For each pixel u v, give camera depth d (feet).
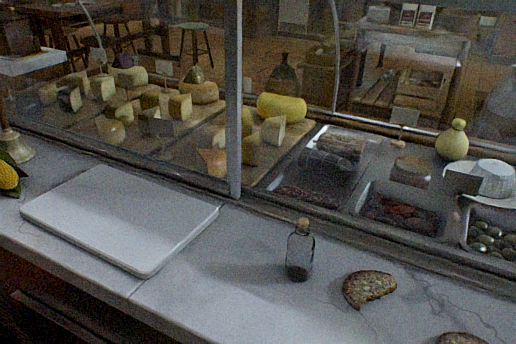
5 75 3.959
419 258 2.040
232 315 1.722
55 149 2.971
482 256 2.093
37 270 2.564
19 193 2.435
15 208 2.342
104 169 2.640
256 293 1.828
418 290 1.864
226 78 2.156
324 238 2.166
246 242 2.124
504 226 2.447
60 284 2.488
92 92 4.349
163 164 2.803
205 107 4.278
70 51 12.134
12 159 2.586
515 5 1.331
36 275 2.612
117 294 1.821
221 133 3.346
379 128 3.899
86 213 2.231
